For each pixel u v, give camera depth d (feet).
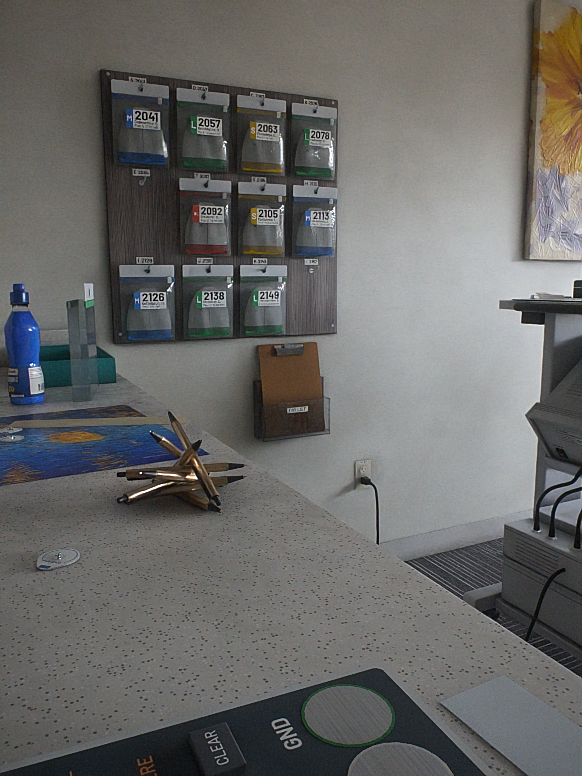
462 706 1.124
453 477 8.630
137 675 1.227
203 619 1.433
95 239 6.162
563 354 6.064
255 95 6.586
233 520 2.035
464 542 8.882
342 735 0.910
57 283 6.069
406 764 0.853
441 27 7.514
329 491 7.781
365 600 1.514
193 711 1.121
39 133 5.808
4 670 1.242
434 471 8.467
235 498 2.244
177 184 6.375
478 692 1.162
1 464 2.677
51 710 1.124
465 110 7.838
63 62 5.806
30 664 1.262
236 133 6.562
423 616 1.438
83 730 1.073
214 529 1.961
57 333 6.075
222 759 0.850
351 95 7.130
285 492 2.304
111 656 1.290
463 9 7.612
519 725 1.073
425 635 1.360
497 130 8.100
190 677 1.220
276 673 1.231
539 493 6.285
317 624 1.409
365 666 1.078
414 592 1.551
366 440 7.910
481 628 1.384
